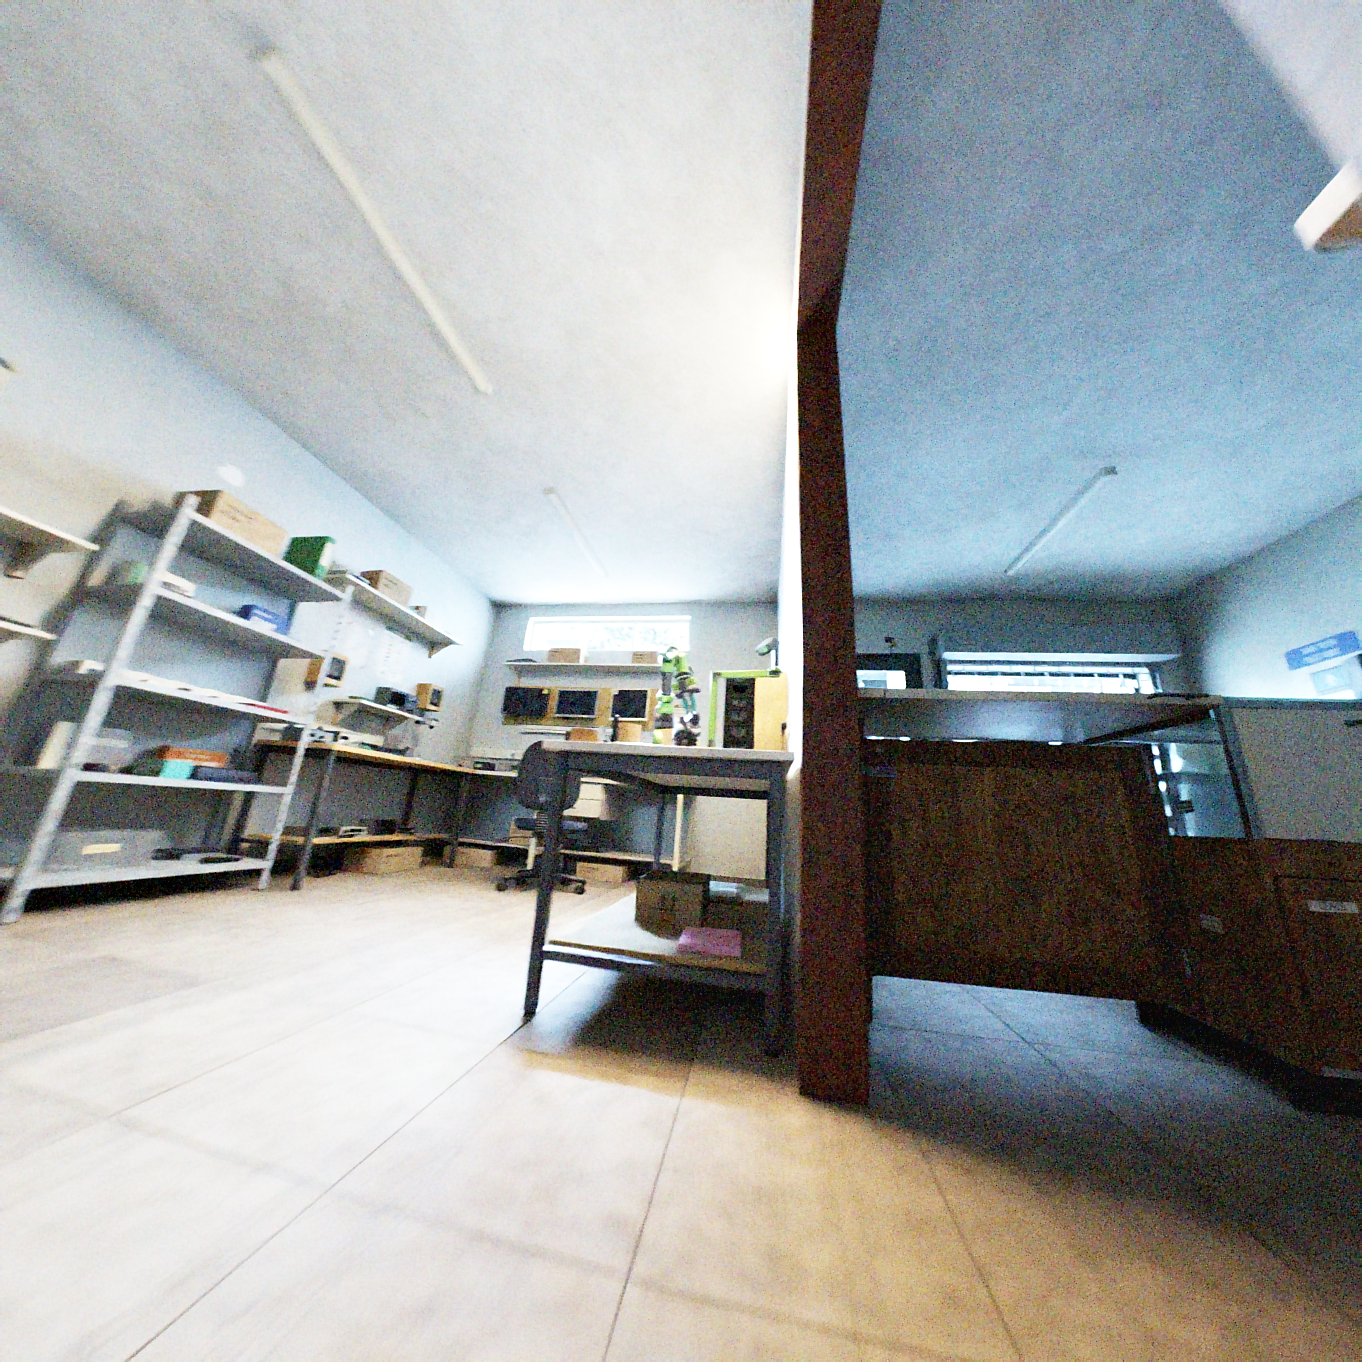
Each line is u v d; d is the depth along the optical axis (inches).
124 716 80.81
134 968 48.24
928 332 76.24
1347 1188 28.13
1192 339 72.63
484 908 92.38
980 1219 25.14
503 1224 23.04
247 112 54.59
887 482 112.13
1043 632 148.50
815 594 49.50
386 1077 34.46
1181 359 75.96
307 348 86.42
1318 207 8.15
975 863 54.16
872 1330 19.09
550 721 180.47
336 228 66.72
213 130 56.30
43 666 69.53
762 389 89.99
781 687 86.48
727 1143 30.44
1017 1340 18.88
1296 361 74.06
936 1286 21.17
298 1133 27.82
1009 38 45.52
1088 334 73.75
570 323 79.56
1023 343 76.35
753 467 111.14
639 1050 42.09
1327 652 106.88
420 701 153.12
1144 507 111.73
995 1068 42.13
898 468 107.30
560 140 56.19
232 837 97.20
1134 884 50.56
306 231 67.21
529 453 111.44
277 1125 28.27
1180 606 148.66
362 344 85.20
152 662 84.77
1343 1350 18.71
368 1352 16.92
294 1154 26.15
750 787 96.56
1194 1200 26.91
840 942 39.29
